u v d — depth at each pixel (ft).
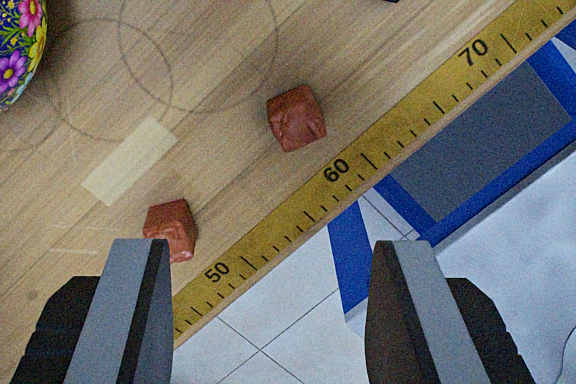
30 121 1.227
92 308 0.248
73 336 0.254
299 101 1.146
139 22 1.154
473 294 0.287
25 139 1.243
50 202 1.305
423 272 0.277
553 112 3.393
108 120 1.233
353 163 1.294
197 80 1.206
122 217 1.327
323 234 4.890
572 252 2.110
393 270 0.278
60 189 1.293
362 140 1.272
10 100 0.945
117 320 0.243
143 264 0.275
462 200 3.604
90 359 0.224
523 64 3.270
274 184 1.308
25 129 1.234
